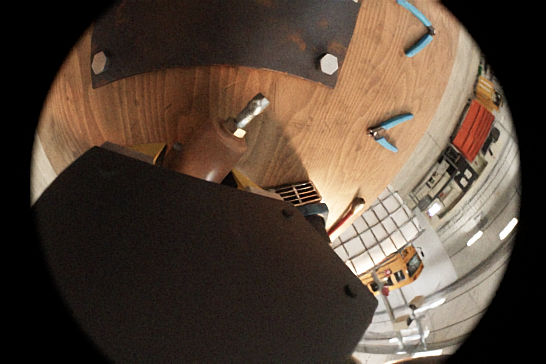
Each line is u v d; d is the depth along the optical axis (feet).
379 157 0.735
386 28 0.205
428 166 9.767
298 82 0.353
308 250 0.171
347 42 0.241
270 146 0.497
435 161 9.850
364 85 0.388
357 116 0.487
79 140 0.171
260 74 0.313
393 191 4.966
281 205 0.257
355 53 0.294
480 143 3.580
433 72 0.320
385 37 0.235
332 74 0.315
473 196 11.082
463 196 14.021
